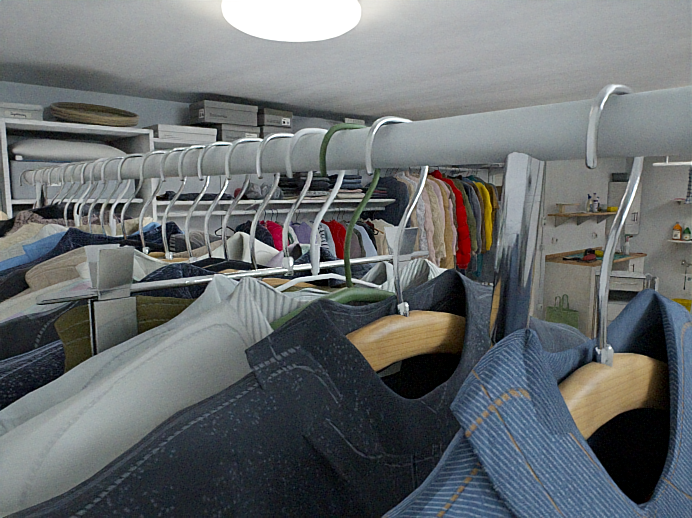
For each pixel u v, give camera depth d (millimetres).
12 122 2173
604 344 223
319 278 376
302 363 255
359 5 1442
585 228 7099
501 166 5327
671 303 270
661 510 223
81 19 1687
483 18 1667
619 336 249
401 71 2403
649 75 2472
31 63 2271
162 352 263
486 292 359
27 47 2018
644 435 373
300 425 246
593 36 1856
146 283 324
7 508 215
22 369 311
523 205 241
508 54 2101
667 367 269
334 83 2673
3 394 298
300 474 245
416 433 286
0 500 215
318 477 251
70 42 1948
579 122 214
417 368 362
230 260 506
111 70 2399
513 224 244
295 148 360
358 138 313
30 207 2743
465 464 159
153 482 203
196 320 278
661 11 1598
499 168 4901
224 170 443
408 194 3893
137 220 816
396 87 2772
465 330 325
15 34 1851
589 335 6289
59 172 830
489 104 3301
